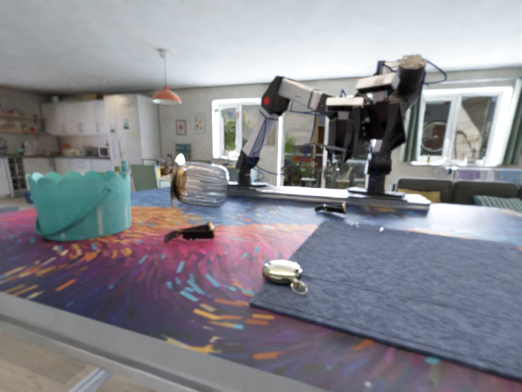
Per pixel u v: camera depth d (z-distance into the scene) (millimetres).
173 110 5685
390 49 3279
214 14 2543
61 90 5963
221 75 4536
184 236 521
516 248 511
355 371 215
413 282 363
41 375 1242
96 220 519
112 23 2769
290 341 248
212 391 260
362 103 644
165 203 899
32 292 323
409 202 880
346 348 241
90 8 2485
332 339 252
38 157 5975
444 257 456
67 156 6093
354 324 269
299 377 208
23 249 460
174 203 812
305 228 631
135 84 5279
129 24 2782
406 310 296
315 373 213
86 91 6008
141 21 2712
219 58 3723
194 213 761
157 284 349
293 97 875
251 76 4556
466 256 463
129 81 5062
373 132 655
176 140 5811
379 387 201
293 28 2790
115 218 550
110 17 2645
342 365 221
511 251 494
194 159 5765
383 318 280
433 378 210
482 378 211
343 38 3001
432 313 291
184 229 534
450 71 4052
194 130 5607
